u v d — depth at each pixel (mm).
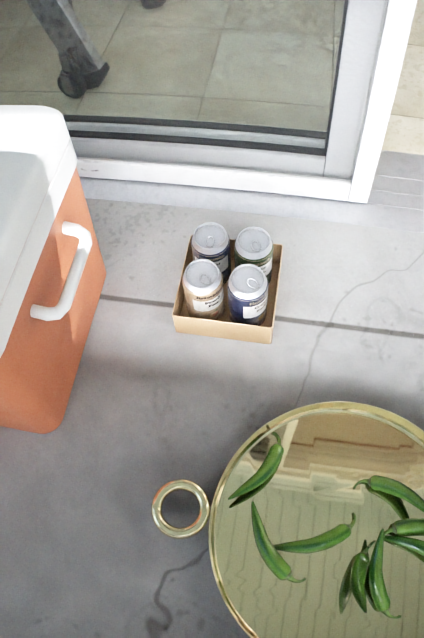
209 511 780
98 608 743
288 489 814
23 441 878
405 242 1027
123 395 909
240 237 905
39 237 696
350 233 1045
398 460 822
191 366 928
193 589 751
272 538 779
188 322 921
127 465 849
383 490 781
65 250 801
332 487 810
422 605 713
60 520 811
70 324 867
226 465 840
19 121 707
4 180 652
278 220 1072
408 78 1275
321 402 853
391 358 910
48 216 715
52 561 780
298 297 982
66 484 839
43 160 681
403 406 867
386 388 884
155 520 774
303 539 775
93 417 893
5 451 871
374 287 982
